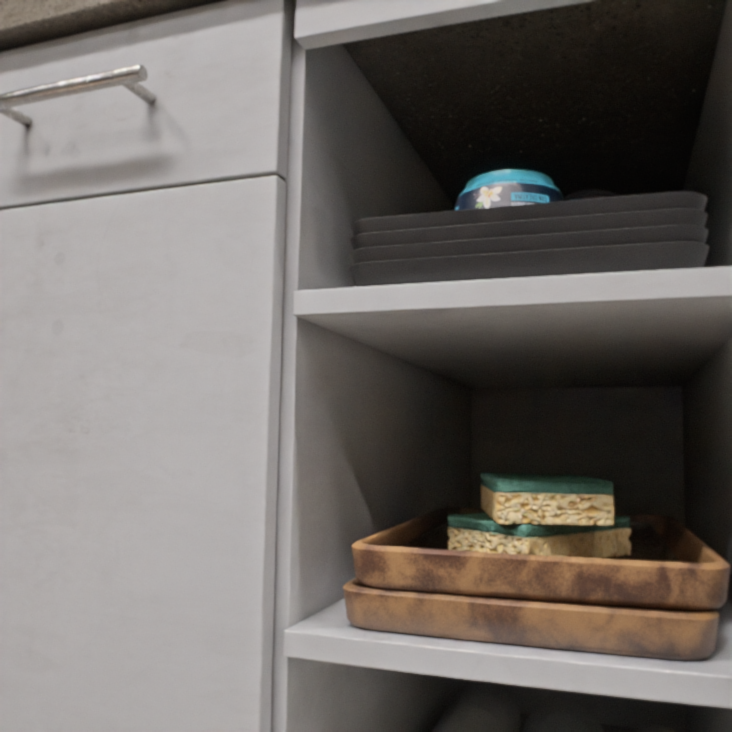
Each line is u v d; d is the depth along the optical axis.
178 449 0.528
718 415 0.670
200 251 0.540
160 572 0.522
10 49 0.641
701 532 0.820
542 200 0.525
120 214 0.568
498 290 0.474
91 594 0.540
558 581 0.458
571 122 0.773
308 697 0.535
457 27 0.600
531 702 1.068
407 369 0.804
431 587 0.483
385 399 0.726
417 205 0.858
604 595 0.450
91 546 0.544
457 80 0.689
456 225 0.504
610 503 0.521
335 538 0.593
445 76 0.682
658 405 1.054
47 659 0.547
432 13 0.498
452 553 0.479
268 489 0.504
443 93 0.716
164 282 0.547
